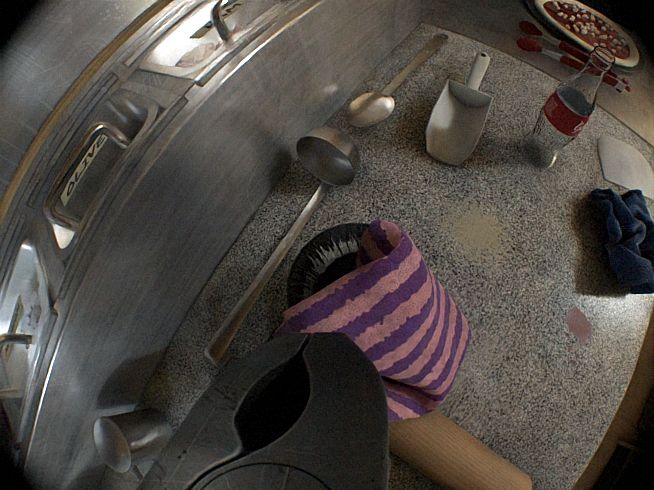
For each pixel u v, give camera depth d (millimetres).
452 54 351
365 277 164
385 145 322
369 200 306
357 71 335
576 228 245
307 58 248
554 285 236
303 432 66
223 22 171
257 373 95
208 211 263
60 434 175
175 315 295
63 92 219
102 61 245
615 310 205
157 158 181
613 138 254
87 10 178
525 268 250
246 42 184
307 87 278
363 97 339
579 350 208
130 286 215
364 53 320
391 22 320
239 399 80
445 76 339
